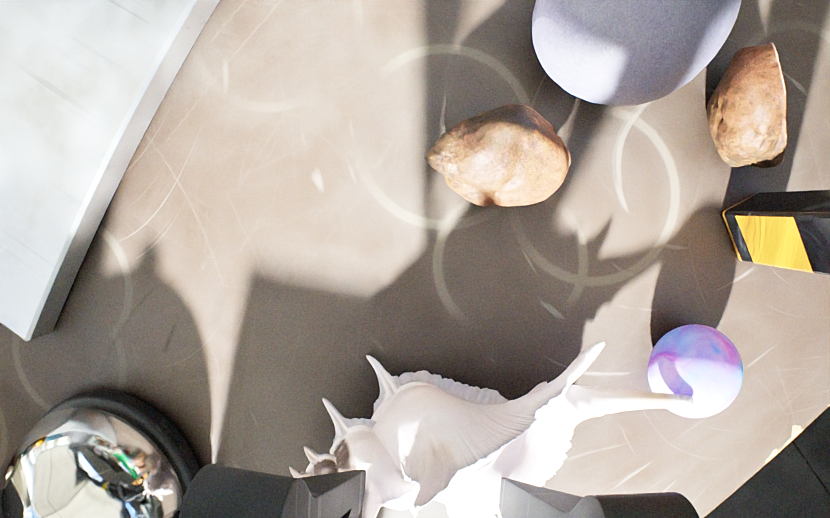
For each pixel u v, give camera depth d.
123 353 0.200
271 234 0.194
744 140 0.159
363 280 0.195
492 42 0.185
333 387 0.200
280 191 0.192
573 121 0.188
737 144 0.162
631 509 0.085
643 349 0.196
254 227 0.193
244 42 0.186
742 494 0.979
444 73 0.186
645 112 0.187
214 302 0.197
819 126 0.186
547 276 0.194
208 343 0.198
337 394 0.200
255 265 0.195
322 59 0.186
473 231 0.192
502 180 0.161
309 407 0.201
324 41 0.186
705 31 0.133
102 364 0.200
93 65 0.170
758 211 0.166
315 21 0.185
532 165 0.159
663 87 0.145
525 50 0.185
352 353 0.198
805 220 0.142
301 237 0.193
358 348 0.198
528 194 0.168
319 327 0.197
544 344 0.197
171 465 0.186
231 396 0.201
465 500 0.153
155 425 0.190
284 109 0.189
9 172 0.175
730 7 0.135
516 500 0.136
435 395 0.165
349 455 0.166
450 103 0.188
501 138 0.151
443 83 0.187
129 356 0.200
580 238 0.192
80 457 0.164
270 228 0.193
